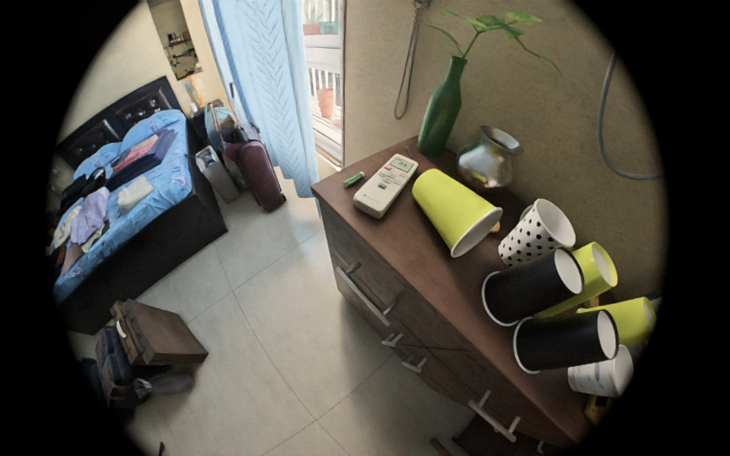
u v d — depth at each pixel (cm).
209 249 105.2
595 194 18.7
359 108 55.7
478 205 18.6
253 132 92.0
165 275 90.4
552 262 12.0
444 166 35.6
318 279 100.3
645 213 11.2
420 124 43.1
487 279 21.5
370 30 33.9
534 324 15.6
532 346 14.0
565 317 12.2
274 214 124.3
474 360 19.8
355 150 71.5
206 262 99.7
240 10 39.1
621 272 17.0
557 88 16.4
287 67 52.4
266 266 102.4
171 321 66.2
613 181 15.0
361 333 85.0
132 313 45.0
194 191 81.4
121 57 62.5
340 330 85.4
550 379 13.1
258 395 62.8
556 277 11.3
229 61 75.8
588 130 15.6
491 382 19.0
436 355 31.1
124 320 42.3
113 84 71.7
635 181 11.6
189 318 78.5
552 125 20.3
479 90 27.3
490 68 23.0
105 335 36.9
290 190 138.1
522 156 28.0
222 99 178.1
